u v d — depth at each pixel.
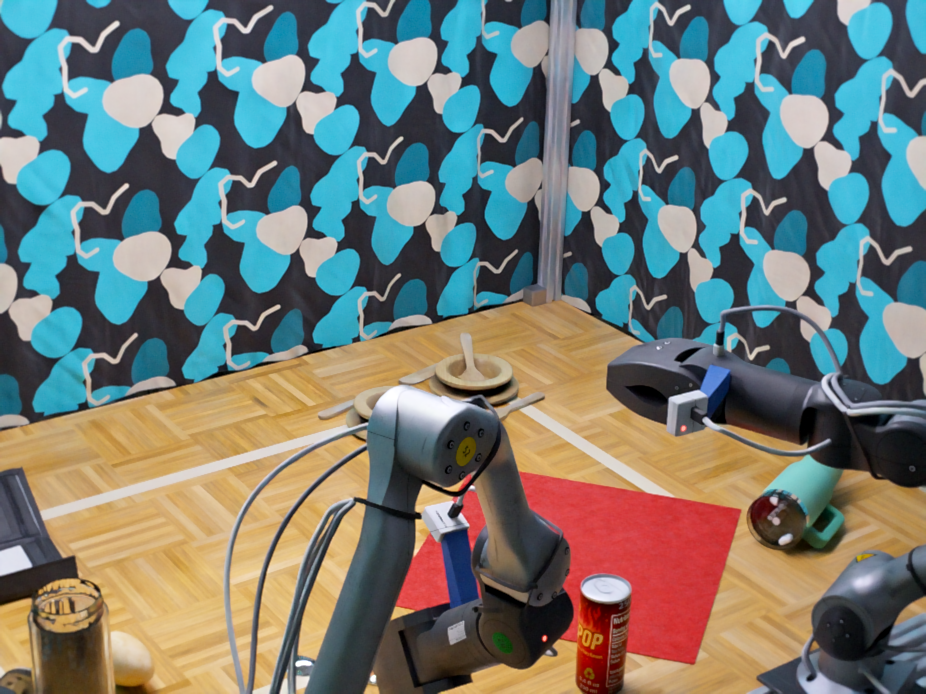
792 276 2.241
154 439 2.188
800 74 2.144
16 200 2.103
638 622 1.810
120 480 2.082
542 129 2.592
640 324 2.538
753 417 1.571
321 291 2.442
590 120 2.523
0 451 2.145
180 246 2.260
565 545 1.418
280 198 2.332
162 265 2.264
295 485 2.082
